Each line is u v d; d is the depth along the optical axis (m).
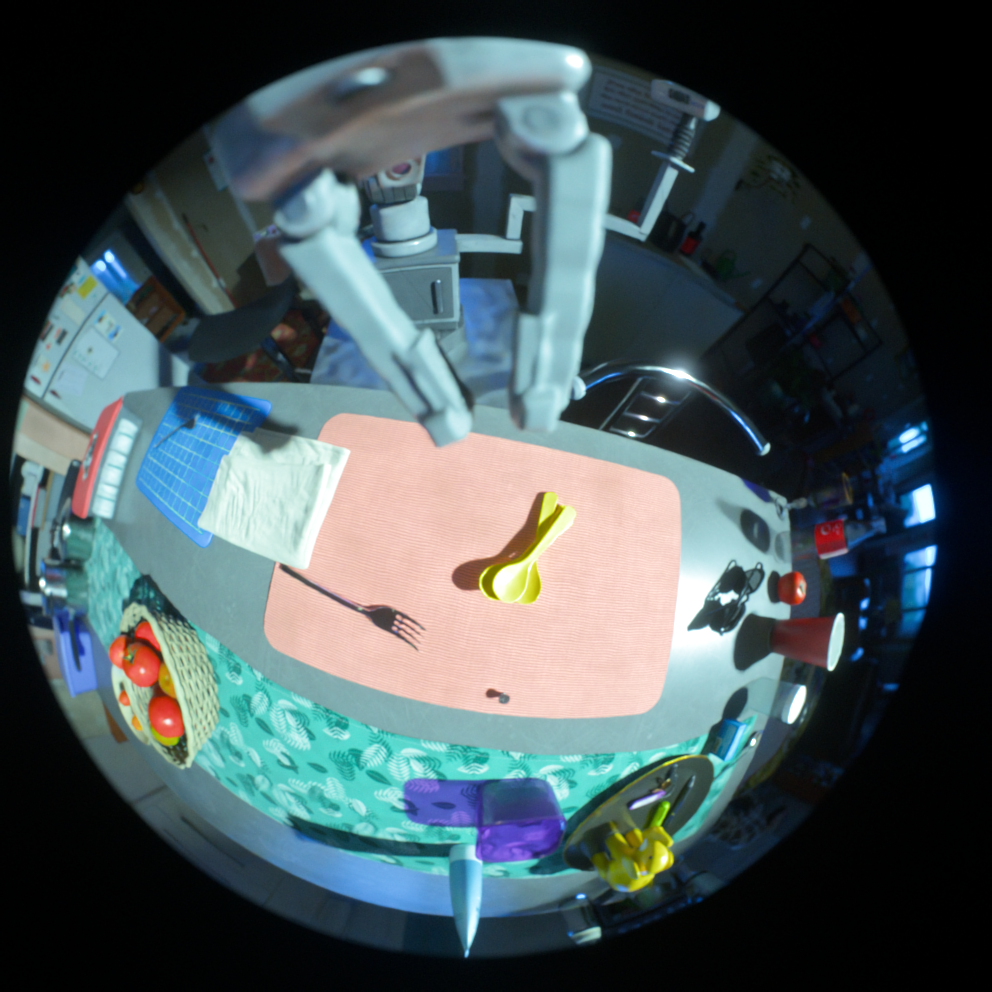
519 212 0.280
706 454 1.350
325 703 0.196
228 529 0.229
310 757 0.171
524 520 0.257
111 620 0.162
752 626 0.226
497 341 0.525
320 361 0.498
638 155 0.375
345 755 0.178
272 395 0.296
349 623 0.221
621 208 0.703
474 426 0.288
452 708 0.204
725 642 0.222
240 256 1.014
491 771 0.182
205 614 0.208
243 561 0.232
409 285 0.351
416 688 0.206
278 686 0.195
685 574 0.248
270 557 0.224
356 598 0.228
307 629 0.215
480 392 0.481
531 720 0.202
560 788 0.173
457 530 0.251
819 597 0.368
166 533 0.230
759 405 1.064
